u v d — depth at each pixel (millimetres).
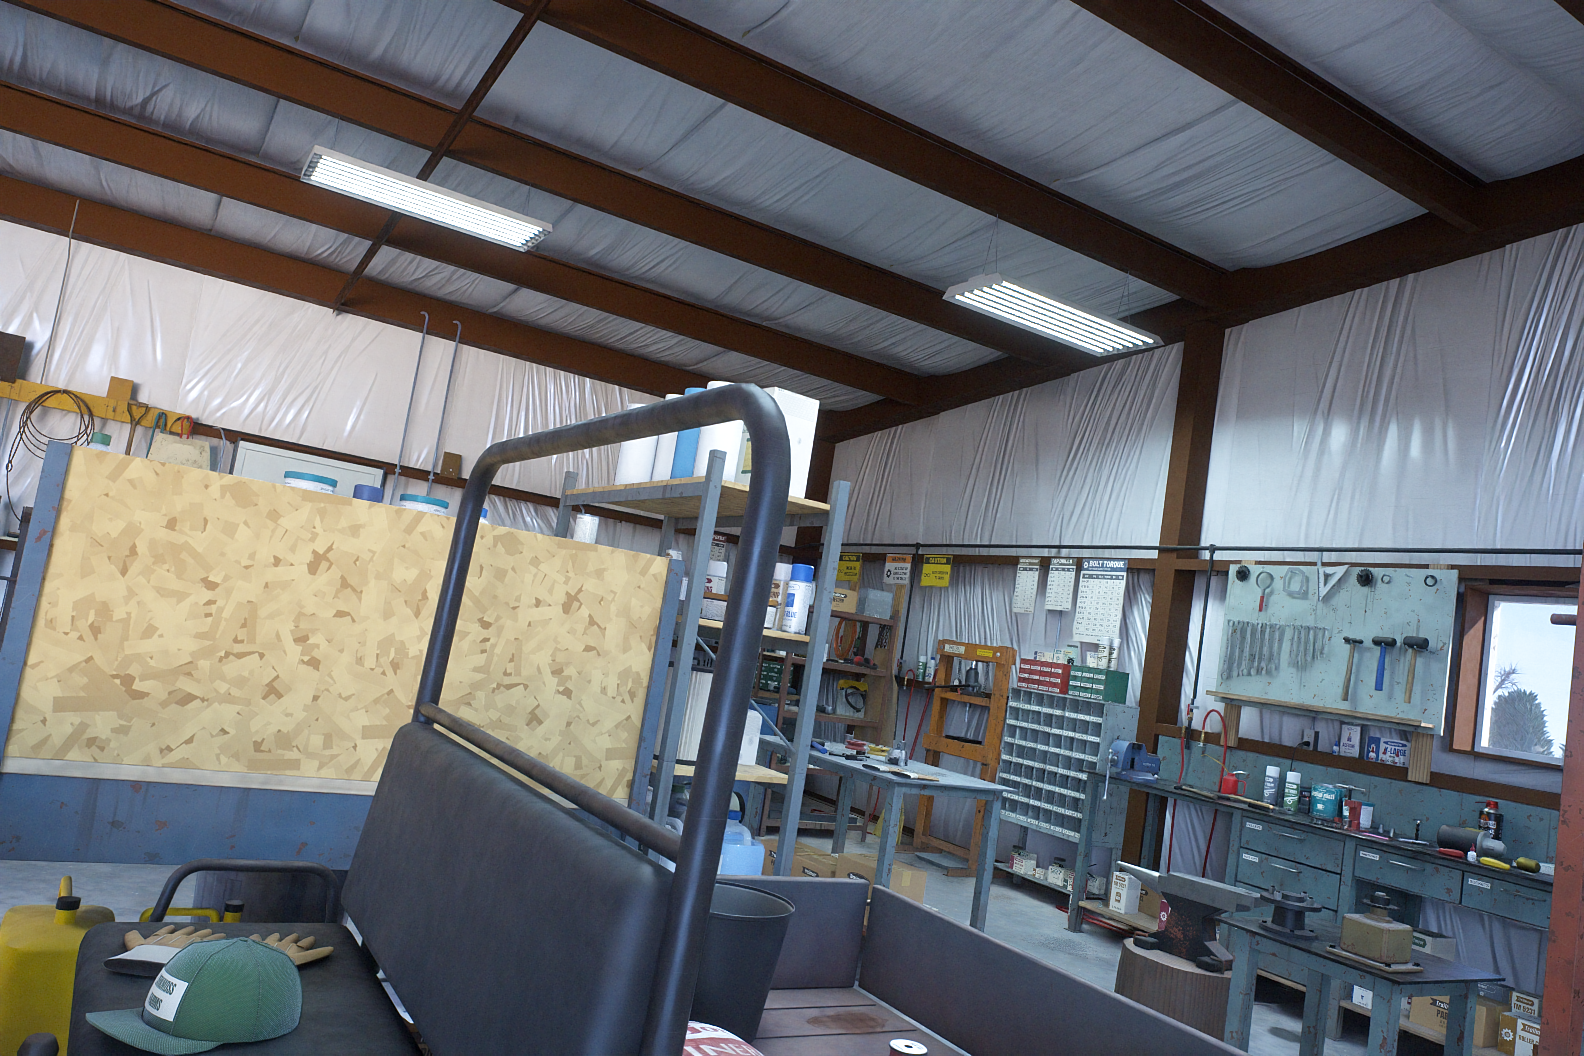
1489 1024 4606
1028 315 6431
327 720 2492
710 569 3695
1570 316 5461
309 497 2474
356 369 8870
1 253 7691
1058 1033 2098
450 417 9255
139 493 2308
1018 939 5956
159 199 7477
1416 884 4815
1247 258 6736
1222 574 6934
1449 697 5620
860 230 6879
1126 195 6147
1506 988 4845
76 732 2251
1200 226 6383
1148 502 7513
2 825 2192
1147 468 7574
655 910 1152
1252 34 4784
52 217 7677
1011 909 6699
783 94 5442
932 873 7457
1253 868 5480
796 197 6530
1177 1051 1878
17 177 7552
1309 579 6106
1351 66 4895
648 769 2865
